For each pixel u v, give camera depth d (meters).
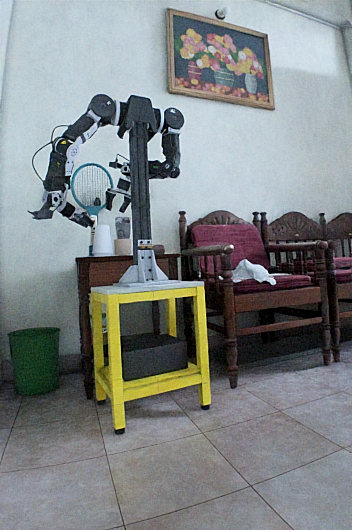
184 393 1.338
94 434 1.001
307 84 2.584
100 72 1.920
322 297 1.581
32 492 0.690
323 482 0.696
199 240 1.884
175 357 1.185
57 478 0.756
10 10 1.700
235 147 2.242
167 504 0.662
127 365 1.094
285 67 2.511
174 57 2.108
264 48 2.414
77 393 1.376
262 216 2.206
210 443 0.925
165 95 2.075
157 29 2.102
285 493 0.673
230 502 0.659
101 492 0.705
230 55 2.286
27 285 1.651
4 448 0.891
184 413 1.144
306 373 1.479
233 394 1.296
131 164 1.306
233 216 2.104
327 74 2.696
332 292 1.618
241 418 1.077
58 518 0.605
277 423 1.020
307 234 2.336
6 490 0.686
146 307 1.886
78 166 1.817
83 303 1.332
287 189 2.382
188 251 1.805
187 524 0.596
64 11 1.864
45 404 1.251
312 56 2.651
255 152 2.304
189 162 2.092
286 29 2.570
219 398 1.264
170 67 2.078
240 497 0.673
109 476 0.771
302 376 1.444
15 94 1.714
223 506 0.647
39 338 1.377
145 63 2.043
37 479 0.746
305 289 1.551
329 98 2.668
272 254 2.270
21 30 1.752
